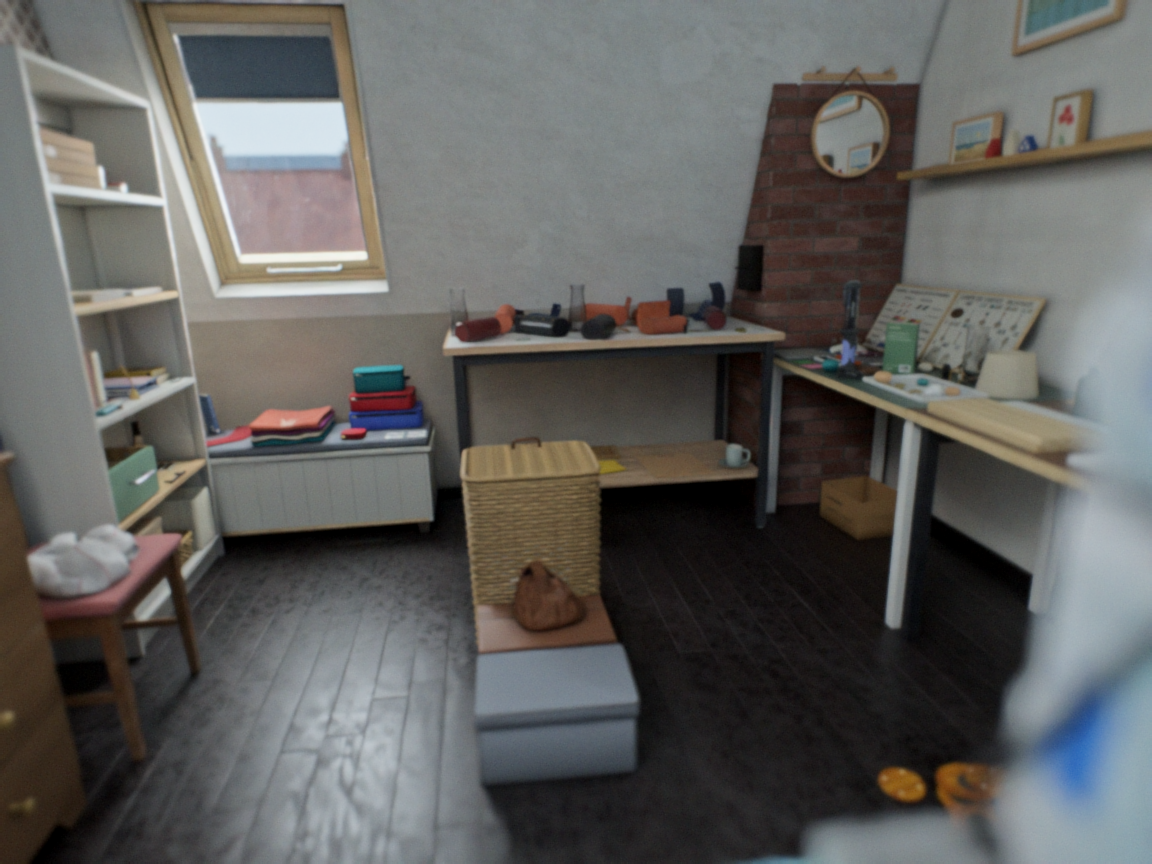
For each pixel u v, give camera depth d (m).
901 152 3.139
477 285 3.402
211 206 3.146
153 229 2.731
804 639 2.347
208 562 2.979
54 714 1.608
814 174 3.111
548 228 3.267
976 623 2.415
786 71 2.966
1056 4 2.322
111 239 2.720
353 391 3.319
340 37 2.801
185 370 2.877
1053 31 2.340
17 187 1.954
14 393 2.088
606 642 2.005
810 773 1.765
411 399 3.266
